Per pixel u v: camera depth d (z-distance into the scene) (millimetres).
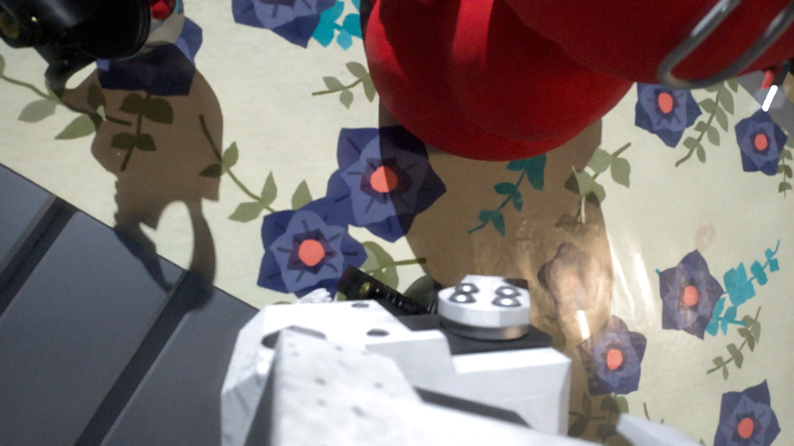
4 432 152
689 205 239
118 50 140
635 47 80
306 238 181
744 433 252
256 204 175
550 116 125
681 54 73
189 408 170
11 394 153
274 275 178
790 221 262
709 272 243
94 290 160
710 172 243
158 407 166
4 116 152
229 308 174
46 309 156
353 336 83
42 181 155
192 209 169
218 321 172
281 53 178
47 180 155
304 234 181
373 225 189
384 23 147
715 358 245
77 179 158
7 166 152
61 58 142
